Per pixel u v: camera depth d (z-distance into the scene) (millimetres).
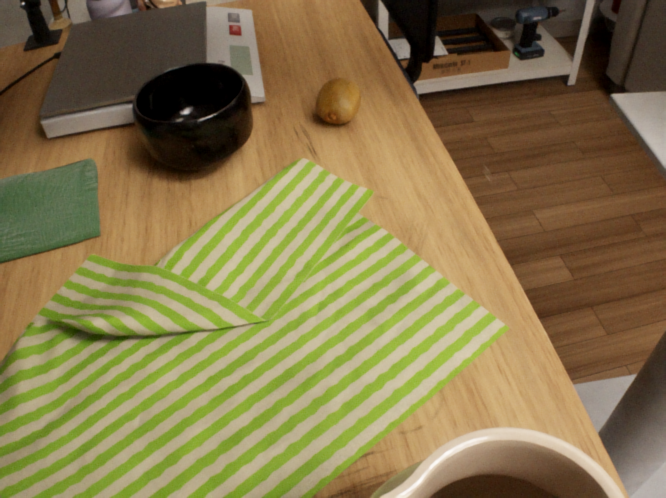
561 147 1966
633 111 603
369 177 584
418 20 1342
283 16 834
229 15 782
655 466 911
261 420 410
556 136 2008
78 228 542
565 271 1599
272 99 685
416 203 557
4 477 381
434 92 2207
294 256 511
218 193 576
